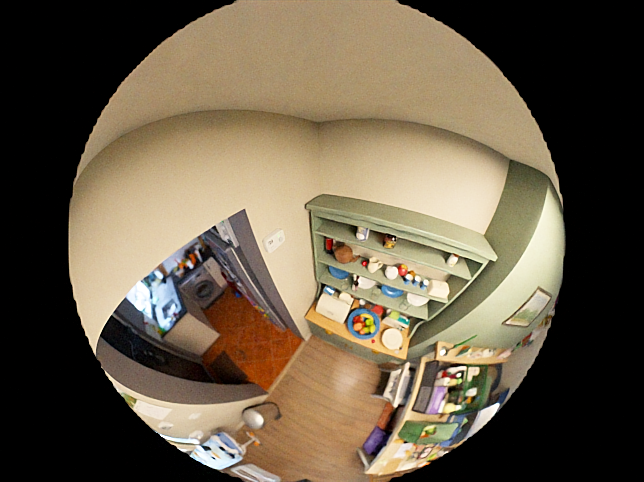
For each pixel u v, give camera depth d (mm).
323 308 1235
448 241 428
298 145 581
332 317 1199
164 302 1155
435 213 586
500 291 238
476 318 367
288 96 264
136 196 131
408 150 503
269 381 1193
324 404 950
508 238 228
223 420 344
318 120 595
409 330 979
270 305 1341
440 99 141
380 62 96
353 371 1295
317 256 1031
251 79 141
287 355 1529
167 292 1311
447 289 608
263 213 534
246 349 1547
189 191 260
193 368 905
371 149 601
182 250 1896
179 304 1188
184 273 1658
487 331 324
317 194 887
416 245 699
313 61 115
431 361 679
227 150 315
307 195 786
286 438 503
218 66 68
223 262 1060
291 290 921
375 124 510
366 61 102
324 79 182
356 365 1360
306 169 701
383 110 356
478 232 441
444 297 613
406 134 462
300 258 918
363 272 896
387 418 536
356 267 938
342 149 678
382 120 480
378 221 578
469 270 475
